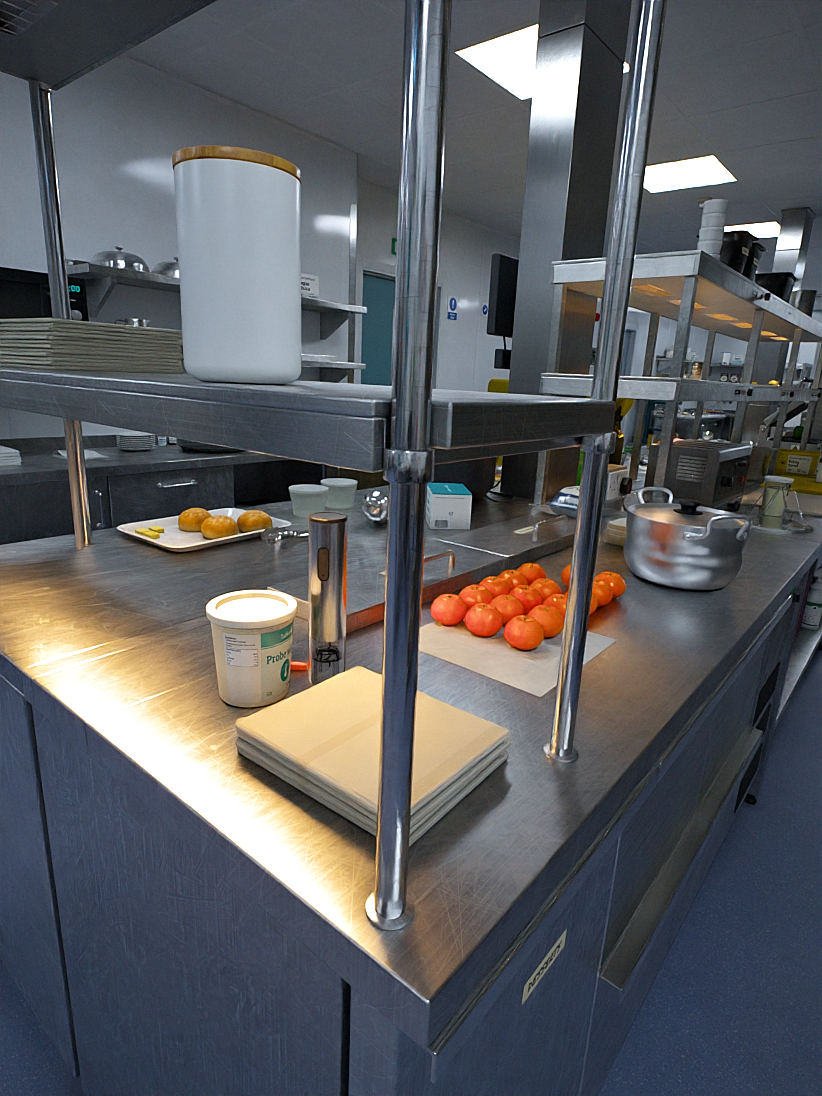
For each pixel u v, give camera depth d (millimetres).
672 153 3629
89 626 987
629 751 718
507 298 2192
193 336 551
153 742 693
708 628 1097
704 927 1573
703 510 1429
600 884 804
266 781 636
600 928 849
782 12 2233
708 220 1866
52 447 2848
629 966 916
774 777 2198
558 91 1932
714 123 3193
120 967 809
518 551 1405
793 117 3081
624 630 1071
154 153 2949
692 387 1832
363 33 2500
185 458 2801
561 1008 780
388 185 4499
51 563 1281
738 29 2351
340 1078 517
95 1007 909
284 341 565
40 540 1439
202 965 646
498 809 611
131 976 789
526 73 2770
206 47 2665
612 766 688
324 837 563
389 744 438
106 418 602
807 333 3179
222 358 546
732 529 1233
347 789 569
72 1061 1032
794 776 2209
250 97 3141
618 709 809
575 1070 904
